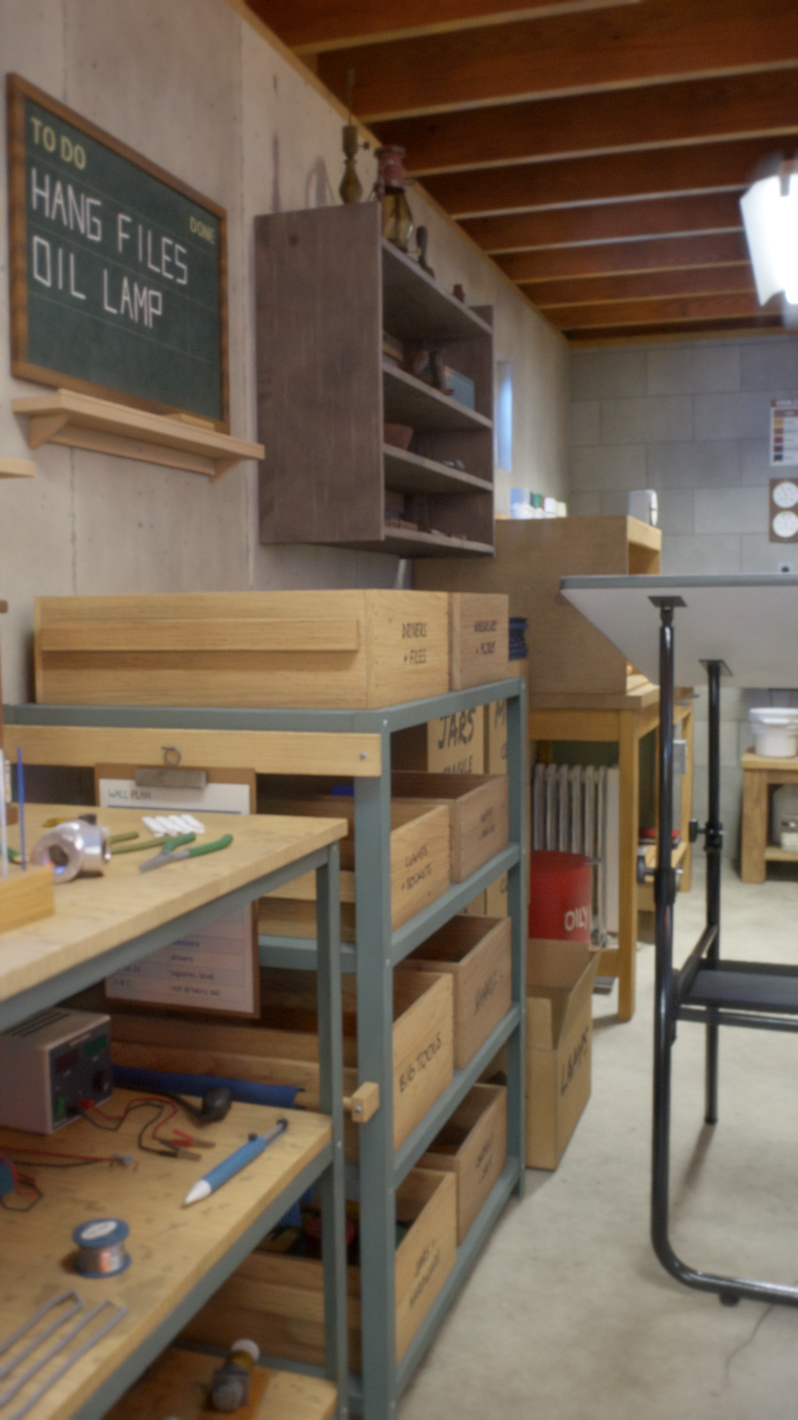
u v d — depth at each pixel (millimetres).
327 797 1997
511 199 3680
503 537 3343
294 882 1603
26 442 1757
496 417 4505
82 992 1823
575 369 5535
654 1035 1956
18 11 1705
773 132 3072
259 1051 1657
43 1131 1422
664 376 5414
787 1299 1900
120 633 1655
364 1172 1570
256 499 2484
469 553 3256
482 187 3704
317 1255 1946
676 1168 2440
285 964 1584
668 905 1929
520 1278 2040
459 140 3307
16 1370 977
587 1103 2766
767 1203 2284
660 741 1917
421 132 3339
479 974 2041
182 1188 1301
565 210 4030
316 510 2451
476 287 4031
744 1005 1988
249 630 1595
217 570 2329
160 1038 1705
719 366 5336
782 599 1841
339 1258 1489
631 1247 2135
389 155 2678
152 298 2068
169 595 1644
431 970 1966
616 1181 2389
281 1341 1684
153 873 1171
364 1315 1587
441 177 3742
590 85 2795
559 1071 2431
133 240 2006
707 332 5344
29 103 1728
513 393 4535
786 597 1828
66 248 1827
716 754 2371
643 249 4352
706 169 3494
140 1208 1256
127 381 2000
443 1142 2320
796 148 3412
